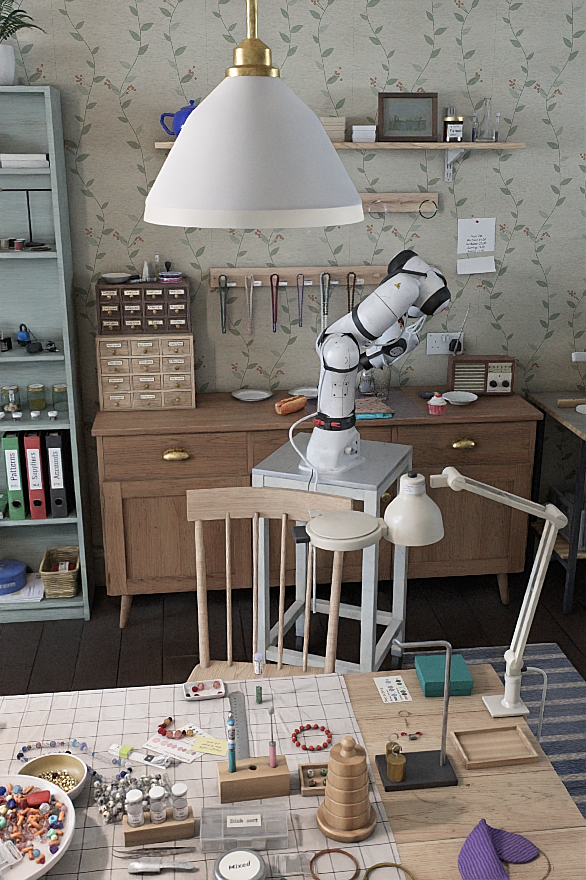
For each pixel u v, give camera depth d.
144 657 3.262
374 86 3.343
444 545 3.465
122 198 3.349
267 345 3.582
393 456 2.845
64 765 1.507
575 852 1.354
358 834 1.368
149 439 3.207
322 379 2.667
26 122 3.208
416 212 3.500
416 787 1.483
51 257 3.093
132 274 3.435
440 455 3.365
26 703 1.706
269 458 2.826
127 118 3.270
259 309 3.536
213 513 2.314
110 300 3.280
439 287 2.733
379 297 2.686
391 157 3.427
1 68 2.944
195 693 1.733
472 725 1.647
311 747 1.571
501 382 3.542
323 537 1.502
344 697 1.725
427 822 1.413
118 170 3.318
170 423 3.212
